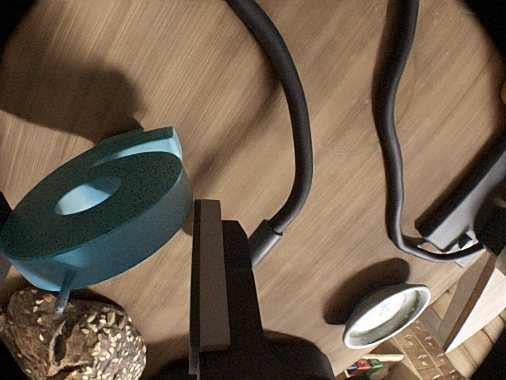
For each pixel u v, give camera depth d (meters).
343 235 0.174
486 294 0.354
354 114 0.126
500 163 0.163
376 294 0.209
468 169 0.173
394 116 0.132
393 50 0.109
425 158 0.155
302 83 0.111
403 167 0.154
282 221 0.111
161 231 0.053
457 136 0.153
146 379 0.220
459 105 0.140
